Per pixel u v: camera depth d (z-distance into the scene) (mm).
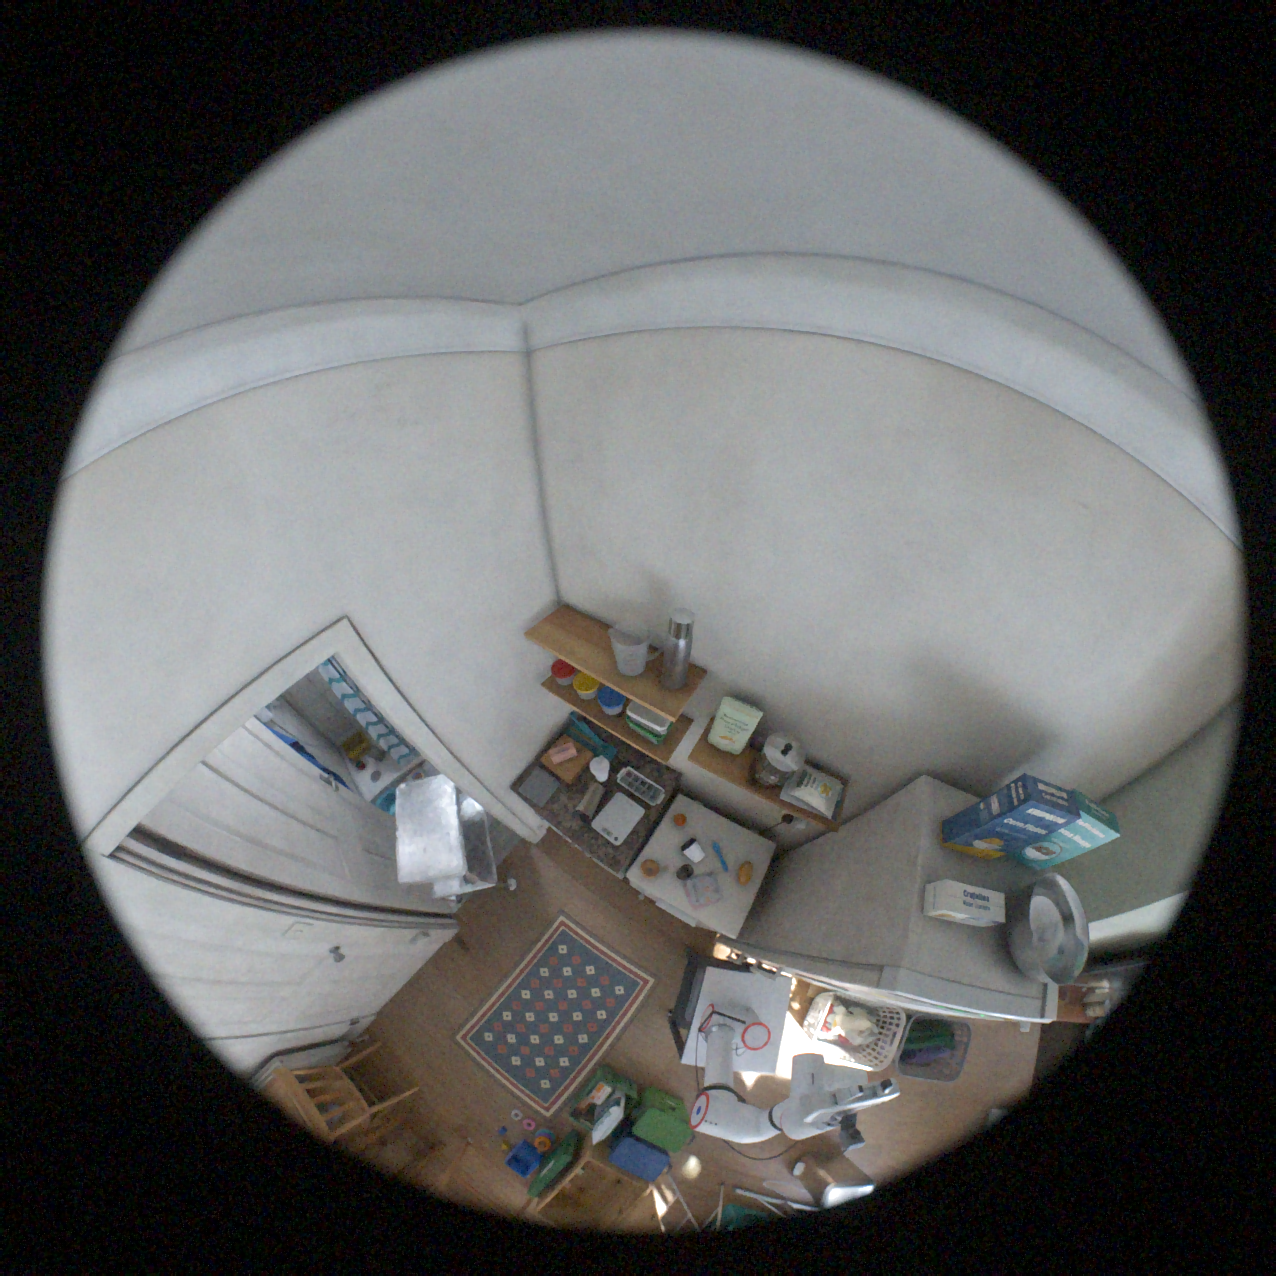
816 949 582
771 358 420
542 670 1322
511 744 1306
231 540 284
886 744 725
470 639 924
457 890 1310
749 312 377
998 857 405
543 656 1293
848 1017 830
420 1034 752
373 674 644
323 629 507
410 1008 862
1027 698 414
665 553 818
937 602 480
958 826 448
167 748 199
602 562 972
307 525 412
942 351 255
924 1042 546
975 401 270
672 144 86
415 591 700
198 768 387
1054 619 323
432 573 727
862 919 509
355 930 661
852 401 393
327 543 462
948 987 236
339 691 1501
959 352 239
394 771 2091
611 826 1266
